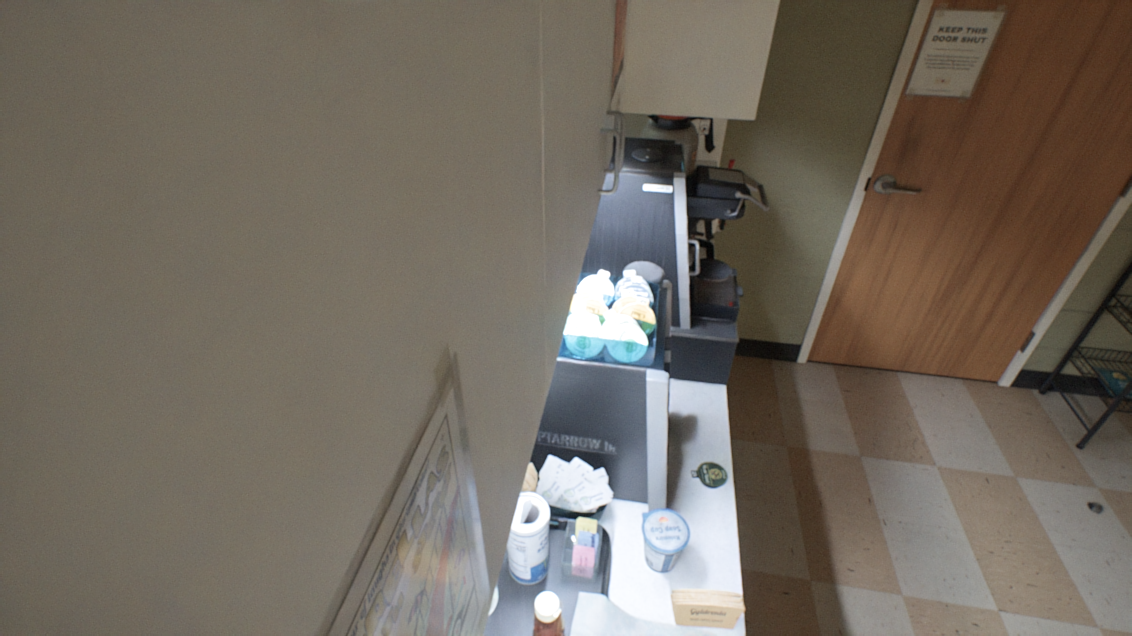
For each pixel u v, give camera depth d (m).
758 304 2.790
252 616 0.144
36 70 0.081
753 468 2.412
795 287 2.698
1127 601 1.972
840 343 2.842
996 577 2.039
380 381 0.203
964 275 2.517
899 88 2.113
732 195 1.298
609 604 1.025
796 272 2.651
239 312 0.128
